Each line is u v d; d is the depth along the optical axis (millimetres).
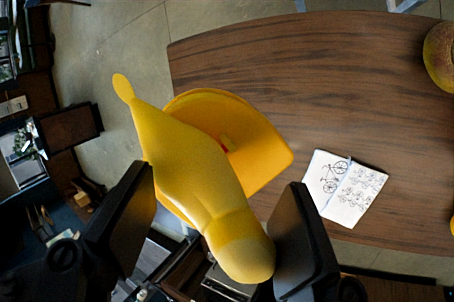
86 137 2312
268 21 320
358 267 1071
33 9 2186
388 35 188
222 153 76
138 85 1719
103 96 2205
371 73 243
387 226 314
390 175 283
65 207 3507
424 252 241
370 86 255
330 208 394
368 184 315
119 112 2118
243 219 64
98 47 1858
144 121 79
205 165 70
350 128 314
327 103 326
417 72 176
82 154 3757
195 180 69
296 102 367
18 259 2061
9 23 2065
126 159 2490
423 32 133
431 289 509
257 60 377
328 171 374
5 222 2711
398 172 268
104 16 1579
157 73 1513
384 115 256
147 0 1216
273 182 488
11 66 2543
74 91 2753
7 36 2247
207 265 1983
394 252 829
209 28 1075
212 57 437
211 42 418
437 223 209
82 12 1773
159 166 74
